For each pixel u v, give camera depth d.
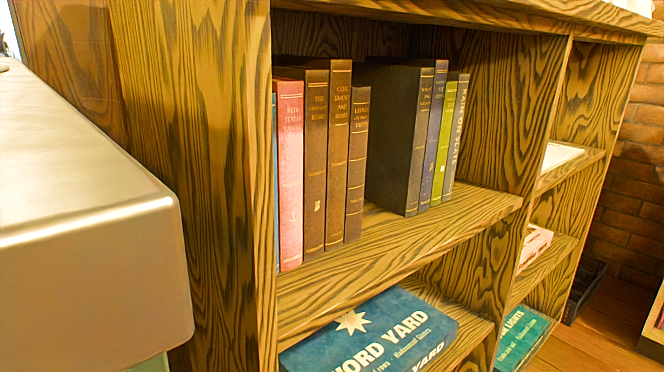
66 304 0.059
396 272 0.424
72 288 0.058
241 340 0.315
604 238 1.599
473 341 0.693
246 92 0.222
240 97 0.229
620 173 1.509
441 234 0.510
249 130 0.230
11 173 0.072
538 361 1.151
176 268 0.070
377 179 0.583
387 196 0.574
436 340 0.630
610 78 0.958
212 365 0.397
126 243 0.062
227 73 0.235
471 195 0.649
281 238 0.399
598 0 0.504
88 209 0.059
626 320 1.345
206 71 0.258
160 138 0.370
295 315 0.348
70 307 0.059
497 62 0.637
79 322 0.061
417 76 0.489
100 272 0.061
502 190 0.677
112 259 0.061
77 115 0.124
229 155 0.258
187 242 0.373
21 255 0.053
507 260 0.697
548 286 1.188
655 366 1.150
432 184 0.585
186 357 0.480
